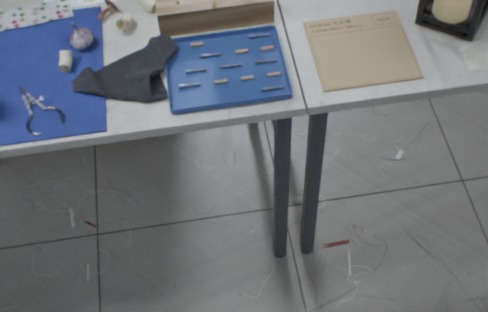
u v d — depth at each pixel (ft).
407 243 7.032
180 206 7.384
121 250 7.094
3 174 7.707
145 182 7.581
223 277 6.875
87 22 5.477
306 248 6.887
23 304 6.776
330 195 7.401
